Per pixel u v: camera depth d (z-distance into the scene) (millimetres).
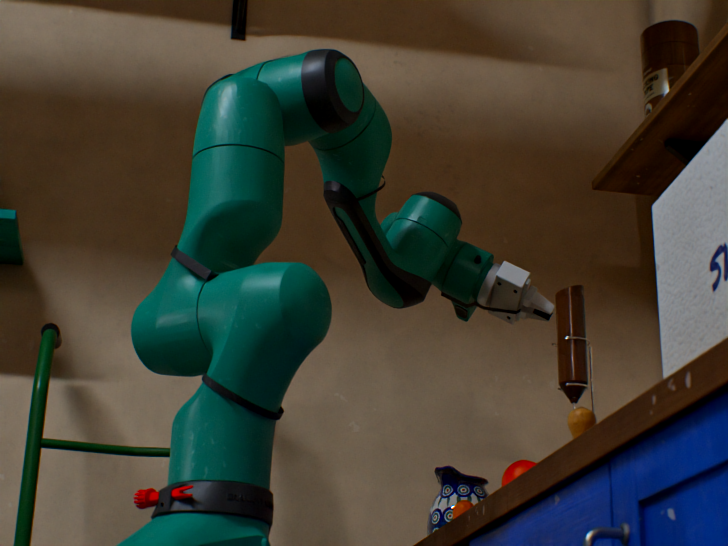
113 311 2315
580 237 2564
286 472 2273
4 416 2208
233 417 1307
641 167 2213
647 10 2801
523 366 2438
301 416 2315
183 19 2560
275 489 2258
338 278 2426
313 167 2500
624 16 2783
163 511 1268
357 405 2344
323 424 2318
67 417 2230
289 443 2293
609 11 2779
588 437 1129
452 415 2374
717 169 1099
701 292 1116
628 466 1060
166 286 1398
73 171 2396
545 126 2641
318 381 2345
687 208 1163
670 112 2023
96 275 2332
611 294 2532
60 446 1984
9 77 2438
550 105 2662
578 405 2432
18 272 2305
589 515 1140
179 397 2282
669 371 1180
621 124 2681
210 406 1309
